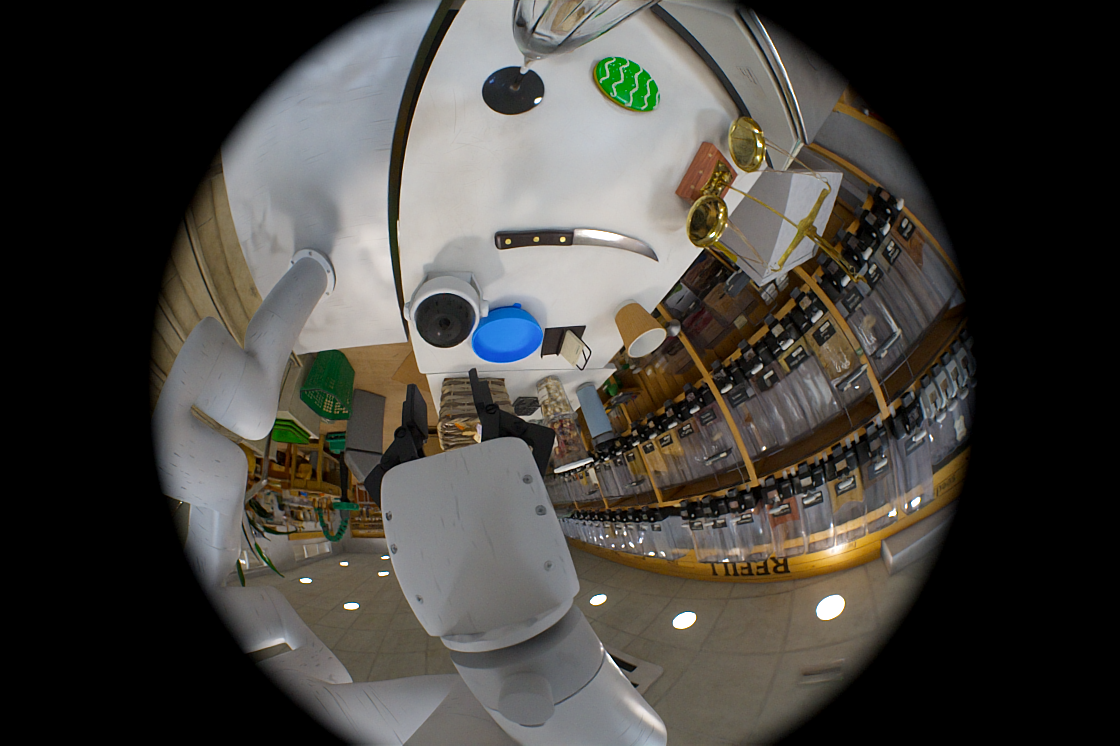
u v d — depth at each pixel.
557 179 0.189
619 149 0.156
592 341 0.552
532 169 0.169
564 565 0.071
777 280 0.635
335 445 1.660
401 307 0.343
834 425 0.484
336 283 0.205
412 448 0.104
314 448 1.433
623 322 0.430
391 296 0.299
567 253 0.303
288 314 0.101
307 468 1.215
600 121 0.117
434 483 0.086
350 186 0.097
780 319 0.655
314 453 1.450
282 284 0.083
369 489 0.083
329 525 2.932
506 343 0.444
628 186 0.211
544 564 0.070
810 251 0.308
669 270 0.387
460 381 0.494
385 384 1.469
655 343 0.457
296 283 0.107
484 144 0.122
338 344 0.305
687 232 0.232
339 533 1.139
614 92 0.072
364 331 0.325
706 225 0.228
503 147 0.132
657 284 0.420
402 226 0.168
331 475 2.093
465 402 0.465
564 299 0.394
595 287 0.388
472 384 0.146
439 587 0.050
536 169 0.170
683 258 0.360
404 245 0.192
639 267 0.365
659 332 0.435
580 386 0.763
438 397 0.543
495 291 0.327
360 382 1.296
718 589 0.900
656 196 0.228
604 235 0.278
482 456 0.104
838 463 0.304
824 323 0.408
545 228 0.253
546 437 0.135
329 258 0.161
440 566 0.058
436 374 0.457
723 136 0.103
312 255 0.128
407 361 1.366
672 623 0.782
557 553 0.075
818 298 0.413
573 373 0.678
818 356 0.472
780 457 0.812
